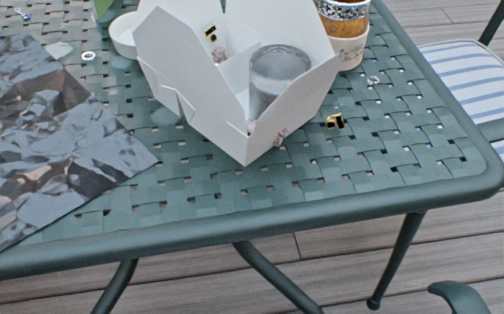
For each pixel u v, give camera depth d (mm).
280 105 550
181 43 542
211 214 574
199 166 625
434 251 1394
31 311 1238
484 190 614
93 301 1261
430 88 748
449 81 1170
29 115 677
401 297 1293
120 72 755
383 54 806
